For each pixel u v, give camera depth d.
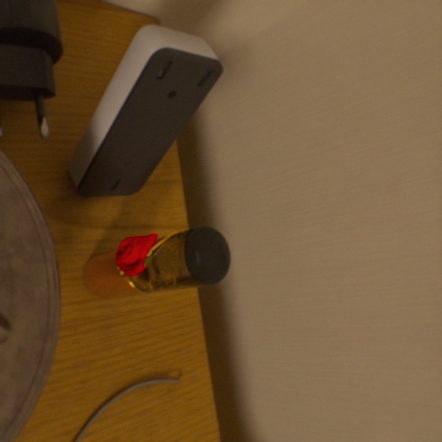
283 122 0.279
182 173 0.356
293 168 0.274
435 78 0.207
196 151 0.343
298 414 0.274
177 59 0.149
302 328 0.271
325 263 0.258
